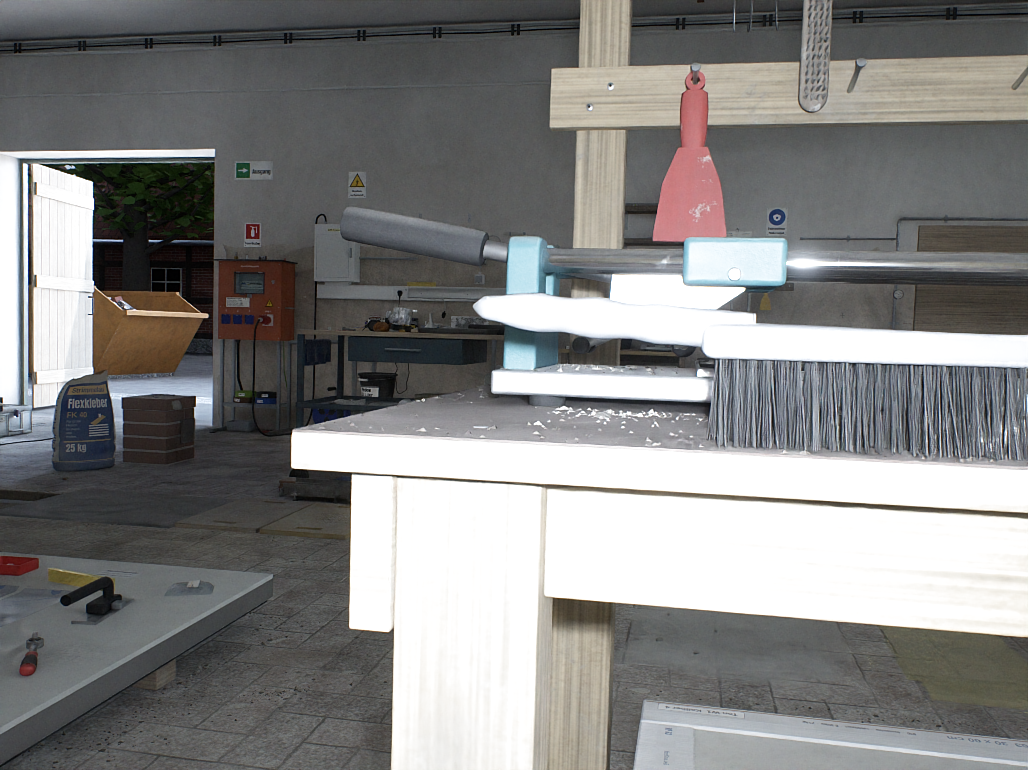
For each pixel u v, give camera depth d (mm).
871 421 448
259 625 2533
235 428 7152
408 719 488
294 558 3277
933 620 450
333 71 7113
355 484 481
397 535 484
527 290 687
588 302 460
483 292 6965
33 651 1864
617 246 1073
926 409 446
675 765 909
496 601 475
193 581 2410
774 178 6515
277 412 7042
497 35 6844
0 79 7687
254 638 2427
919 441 449
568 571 485
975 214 6270
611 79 1045
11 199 7959
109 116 7507
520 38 6795
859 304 6445
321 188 7182
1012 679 2284
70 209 8783
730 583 469
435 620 482
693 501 470
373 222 754
